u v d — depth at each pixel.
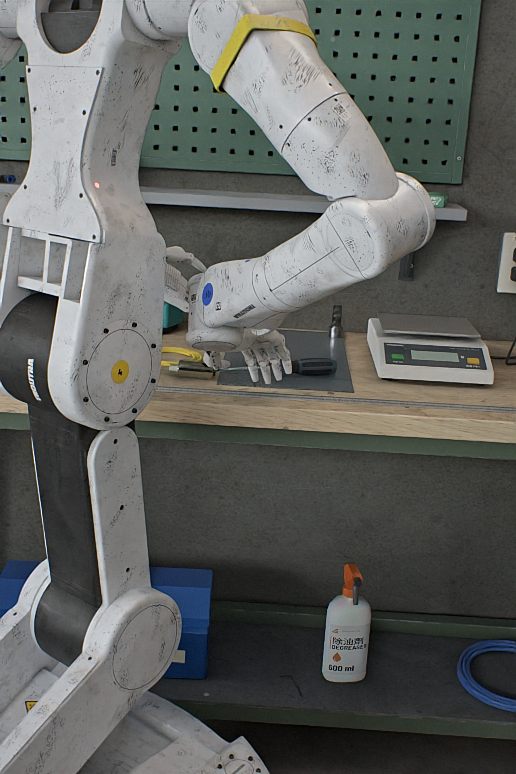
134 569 1.349
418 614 2.177
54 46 1.161
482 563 2.168
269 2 1.000
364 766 1.974
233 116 1.886
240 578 2.204
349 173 0.959
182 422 1.505
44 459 1.296
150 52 1.127
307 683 1.946
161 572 1.984
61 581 1.369
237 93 1.010
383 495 2.130
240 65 0.991
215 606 2.165
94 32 1.104
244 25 0.971
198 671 1.933
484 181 1.924
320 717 1.871
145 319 1.207
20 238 1.218
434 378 1.647
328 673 1.950
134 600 1.325
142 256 1.178
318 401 1.533
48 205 1.179
